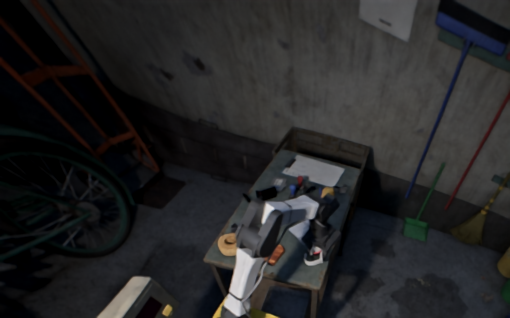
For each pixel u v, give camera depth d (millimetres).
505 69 1395
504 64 1379
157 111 1838
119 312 643
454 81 1443
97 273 1568
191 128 1892
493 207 2240
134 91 1806
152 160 1950
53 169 1849
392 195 2313
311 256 1103
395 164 2043
